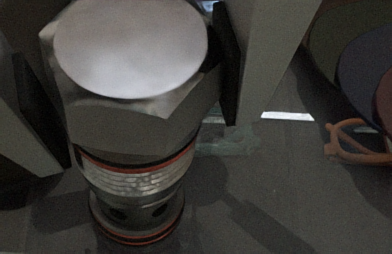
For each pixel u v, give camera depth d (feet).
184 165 0.419
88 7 0.359
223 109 0.416
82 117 0.332
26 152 0.363
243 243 1.245
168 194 0.438
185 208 1.284
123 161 0.369
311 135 1.410
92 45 0.341
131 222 0.471
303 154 1.379
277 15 0.281
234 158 1.362
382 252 1.249
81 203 1.276
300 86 1.492
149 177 0.398
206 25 0.356
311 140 1.402
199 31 0.352
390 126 1.381
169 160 0.386
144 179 0.397
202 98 0.354
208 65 0.340
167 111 0.324
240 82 0.357
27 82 0.329
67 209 1.266
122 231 0.475
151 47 0.343
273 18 0.283
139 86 0.327
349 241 1.260
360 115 1.452
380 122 1.391
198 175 1.332
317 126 1.426
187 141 0.381
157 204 0.440
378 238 1.267
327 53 1.562
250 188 1.321
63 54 0.336
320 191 1.326
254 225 1.270
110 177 0.397
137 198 0.424
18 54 0.333
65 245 1.219
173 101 0.326
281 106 1.454
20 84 0.326
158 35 0.349
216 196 1.305
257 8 0.270
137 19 0.355
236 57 0.330
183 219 1.269
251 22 0.281
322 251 1.244
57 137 0.386
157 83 0.328
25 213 1.183
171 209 0.487
